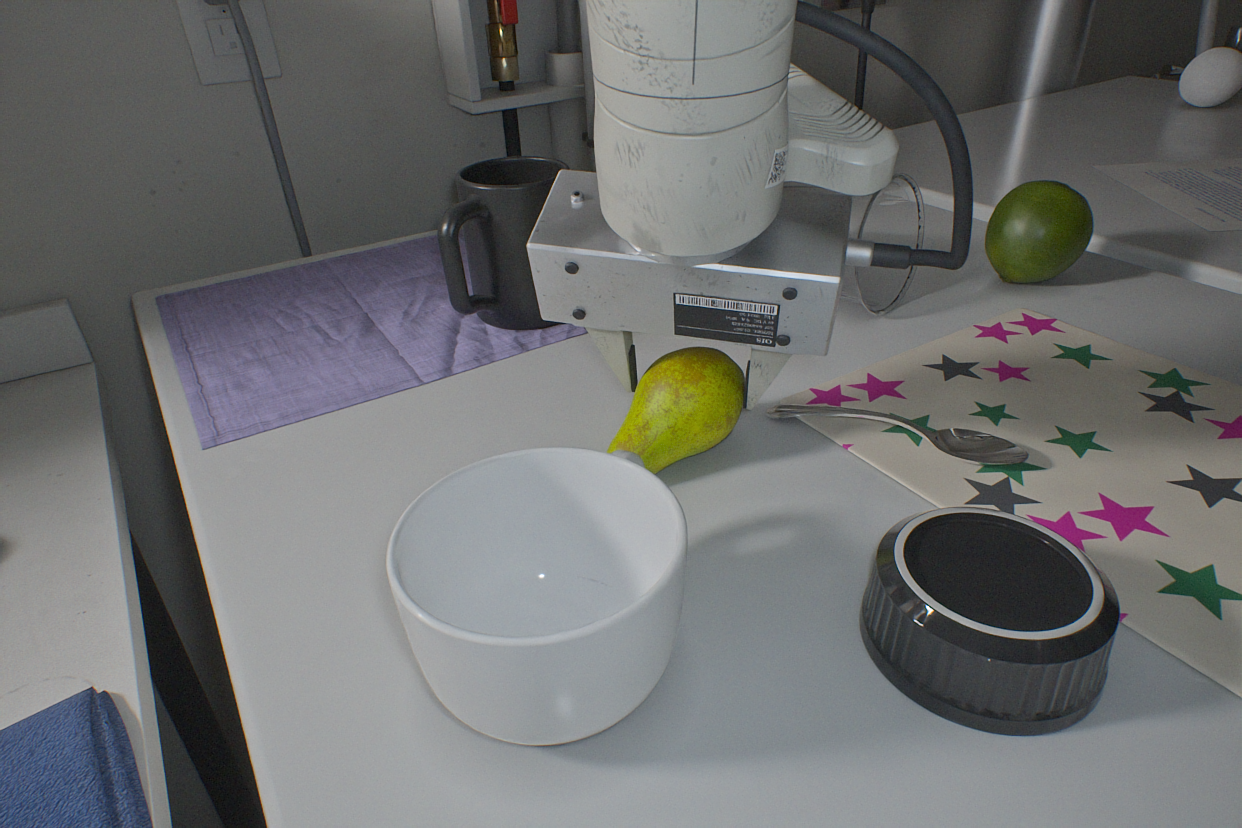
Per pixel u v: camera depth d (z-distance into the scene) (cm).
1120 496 39.9
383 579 37.1
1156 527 37.9
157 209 76.1
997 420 46.0
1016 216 59.3
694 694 31.0
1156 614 33.4
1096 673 28.9
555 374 53.1
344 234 85.9
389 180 86.0
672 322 36.0
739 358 54.1
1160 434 44.3
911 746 28.9
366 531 40.1
